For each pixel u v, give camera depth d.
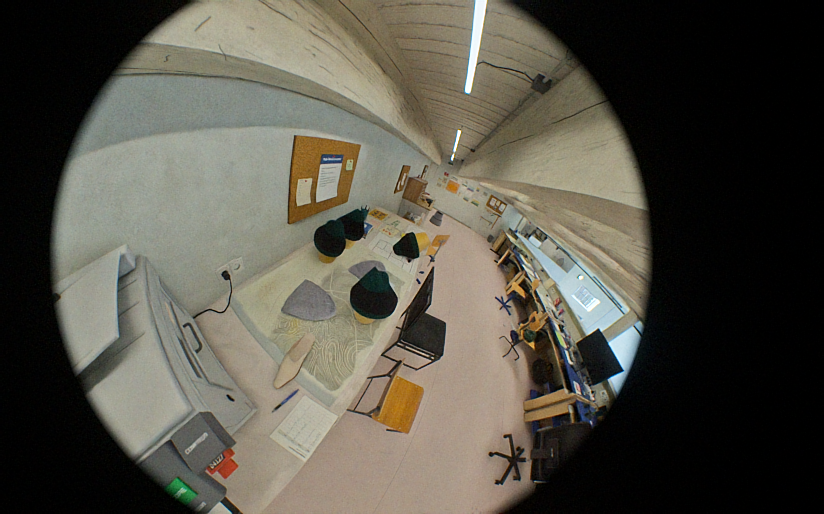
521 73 0.251
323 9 0.139
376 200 1.933
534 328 1.222
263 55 0.172
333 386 0.498
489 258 4.138
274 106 0.426
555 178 0.261
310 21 0.156
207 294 0.582
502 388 1.169
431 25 0.250
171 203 0.312
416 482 0.489
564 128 0.187
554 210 0.926
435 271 2.880
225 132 0.350
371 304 0.621
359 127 0.913
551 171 0.281
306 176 0.785
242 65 0.173
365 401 1.107
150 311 0.167
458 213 5.999
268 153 0.546
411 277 1.097
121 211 0.172
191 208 0.385
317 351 0.600
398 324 1.856
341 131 0.811
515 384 1.183
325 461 0.629
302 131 0.610
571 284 3.457
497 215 4.999
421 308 1.045
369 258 1.158
